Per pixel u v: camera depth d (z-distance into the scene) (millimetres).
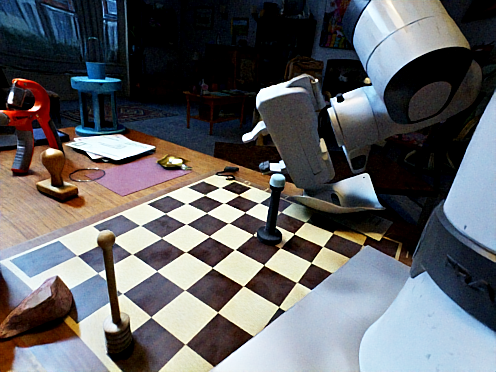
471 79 345
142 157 637
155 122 4046
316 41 4484
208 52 5516
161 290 289
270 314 276
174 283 300
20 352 227
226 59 5330
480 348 145
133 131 825
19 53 4633
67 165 553
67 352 223
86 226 375
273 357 220
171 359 223
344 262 363
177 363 221
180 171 582
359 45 355
